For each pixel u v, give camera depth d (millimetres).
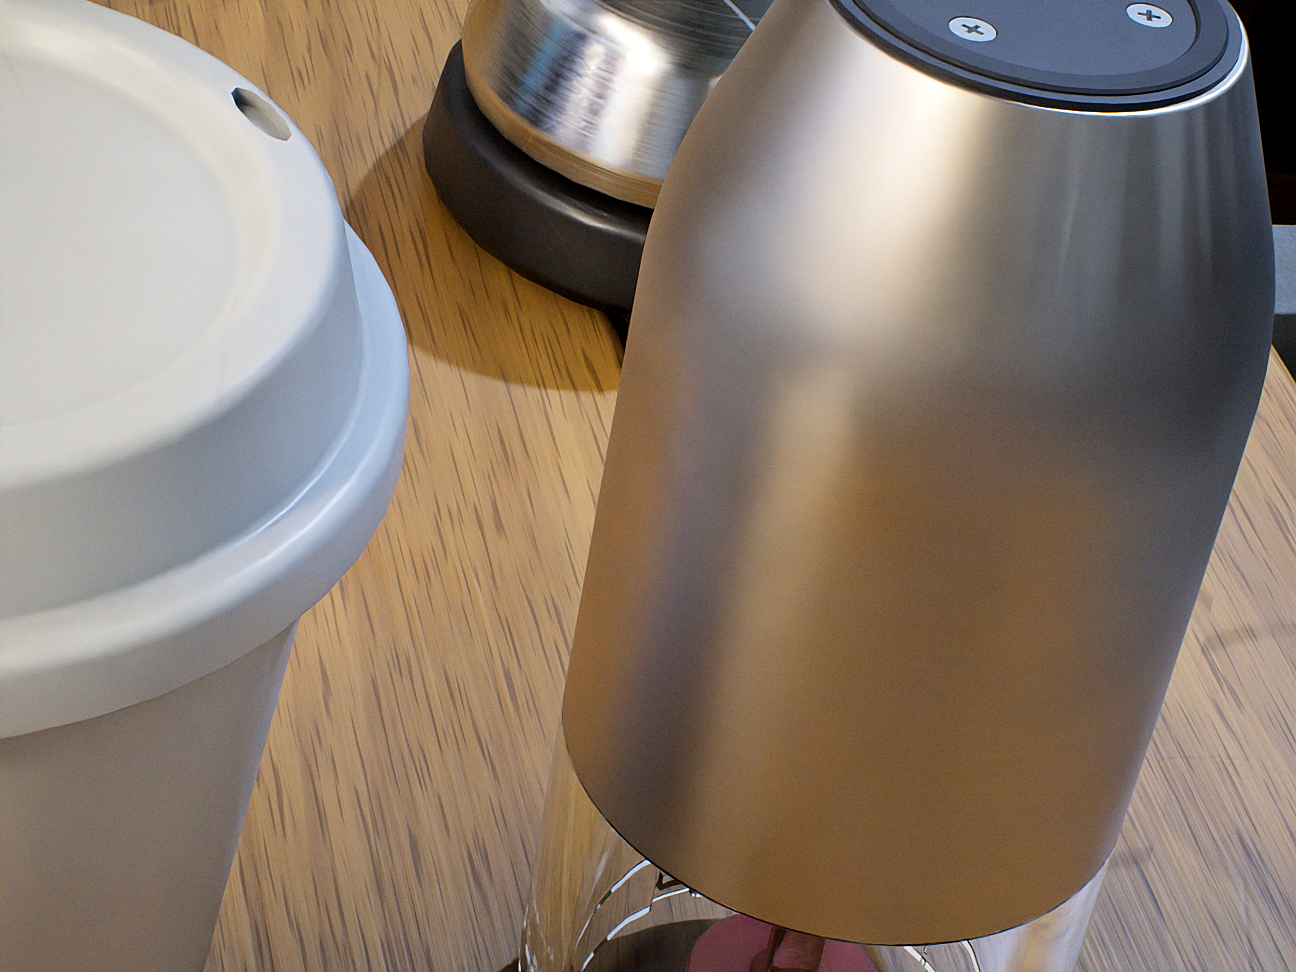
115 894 280
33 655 245
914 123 281
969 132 280
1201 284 290
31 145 285
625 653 322
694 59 481
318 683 420
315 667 422
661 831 326
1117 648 309
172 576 254
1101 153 280
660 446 308
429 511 452
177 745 272
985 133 279
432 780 408
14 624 247
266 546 259
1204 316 291
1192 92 284
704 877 325
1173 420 293
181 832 283
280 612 261
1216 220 289
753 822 318
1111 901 409
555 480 462
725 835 321
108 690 250
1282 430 502
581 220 491
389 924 387
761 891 323
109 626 249
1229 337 295
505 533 451
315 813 400
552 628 436
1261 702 446
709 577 307
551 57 489
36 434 246
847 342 287
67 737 259
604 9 486
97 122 290
